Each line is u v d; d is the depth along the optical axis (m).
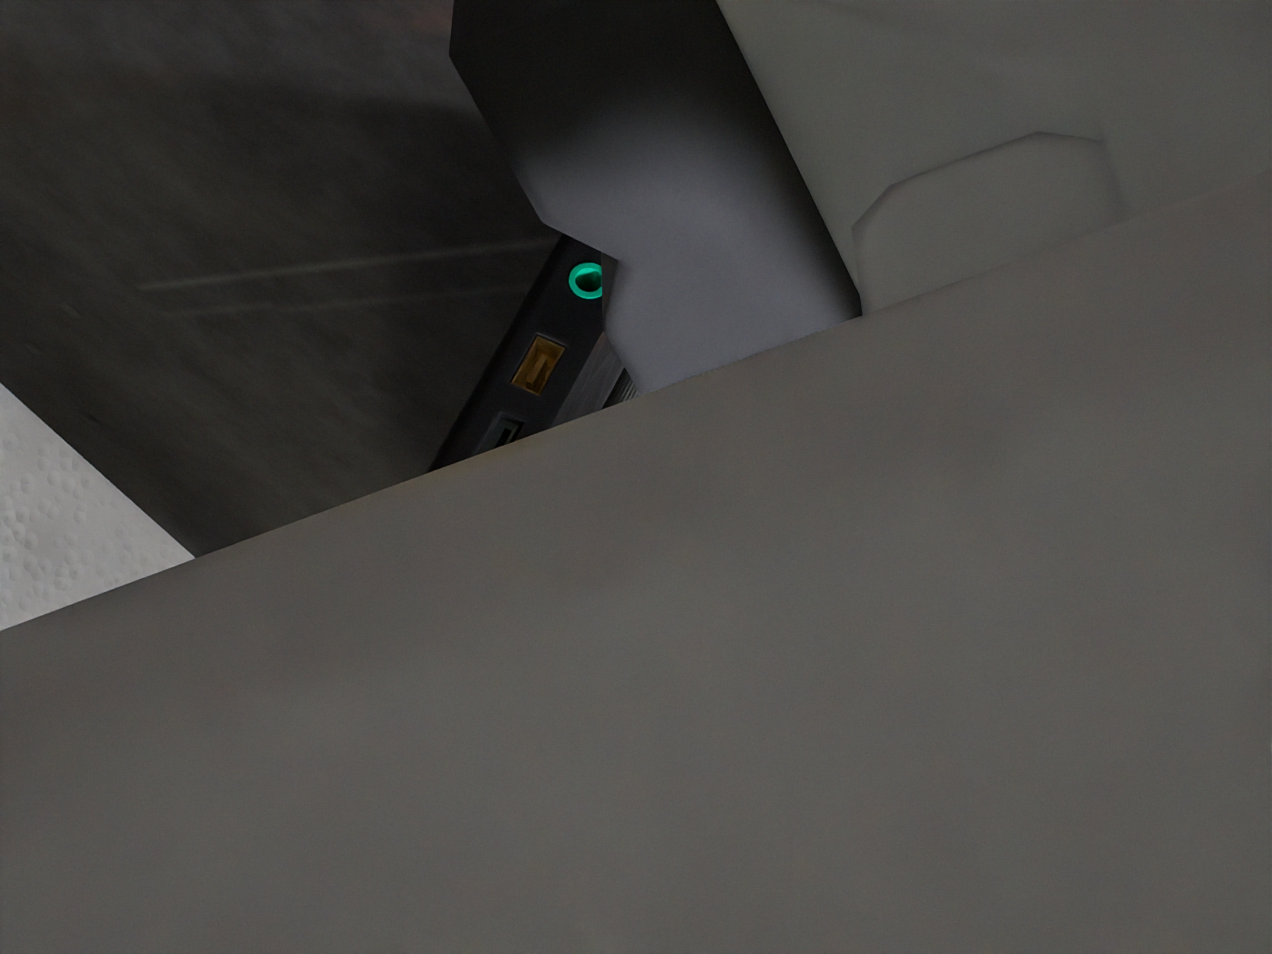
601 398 0.299
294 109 0.349
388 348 0.402
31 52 0.369
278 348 0.421
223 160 0.372
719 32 0.069
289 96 0.347
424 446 0.429
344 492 0.463
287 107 0.350
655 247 0.073
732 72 0.069
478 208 0.351
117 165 0.389
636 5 0.068
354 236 0.374
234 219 0.387
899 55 0.058
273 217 0.381
